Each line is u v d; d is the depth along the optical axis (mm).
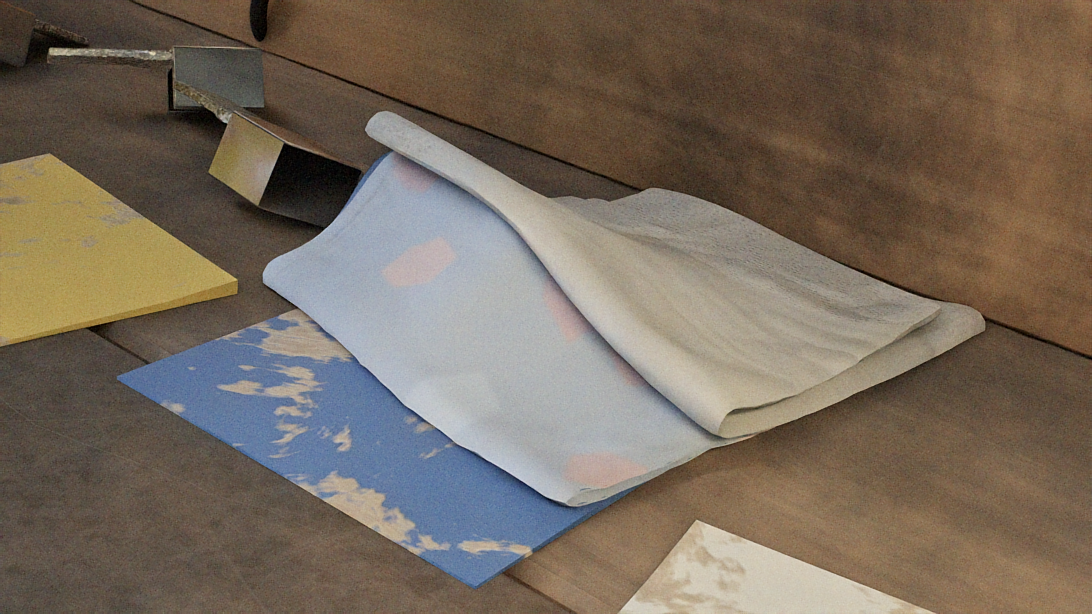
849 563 295
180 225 415
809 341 371
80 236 393
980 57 403
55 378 324
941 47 409
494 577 274
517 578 281
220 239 409
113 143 472
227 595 259
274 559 271
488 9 512
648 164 485
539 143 513
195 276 375
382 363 334
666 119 476
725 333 361
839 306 404
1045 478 339
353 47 561
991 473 338
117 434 306
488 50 517
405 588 268
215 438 309
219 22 608
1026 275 411
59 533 270
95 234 394
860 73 427
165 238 395
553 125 507
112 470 292
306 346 349
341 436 313
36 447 297
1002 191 409
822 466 331
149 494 286
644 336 324
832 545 300
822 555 296
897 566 296
